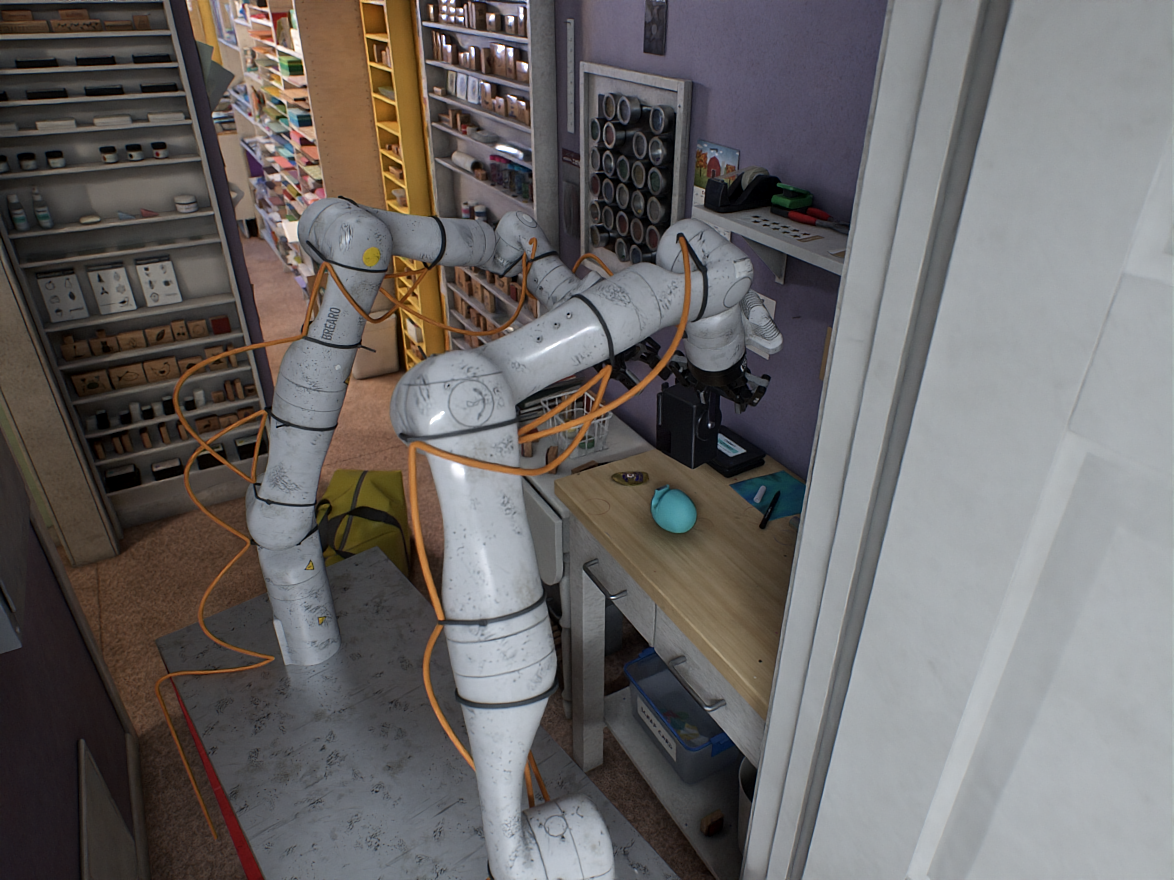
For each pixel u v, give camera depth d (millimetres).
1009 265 535
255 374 2898
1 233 2335
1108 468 524
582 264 2237
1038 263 518
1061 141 485
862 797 826
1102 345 497
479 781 692
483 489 652
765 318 959
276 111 4293
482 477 651
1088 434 520
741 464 1672
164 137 2490
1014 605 609
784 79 1436
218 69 2600
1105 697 563
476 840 1039
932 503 644
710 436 1182
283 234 5131
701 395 1113
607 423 2039
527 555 679
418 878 995
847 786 842
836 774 853
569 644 2082
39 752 1338
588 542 1616
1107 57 452
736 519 1546
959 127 581
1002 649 631
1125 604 532
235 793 1095
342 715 1210
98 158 2429
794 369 1611
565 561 1932
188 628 1366
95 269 2552
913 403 686
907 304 651
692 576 1401
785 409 1667
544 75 2124
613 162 1926
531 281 1239
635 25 1781
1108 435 509
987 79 556
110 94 2318
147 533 2952
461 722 1201
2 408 2608
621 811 1994
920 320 657
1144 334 475
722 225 1425
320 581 1244
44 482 2606
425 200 3301
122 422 2760
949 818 738
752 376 1025
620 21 1827
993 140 521
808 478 842
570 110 2115
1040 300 523
